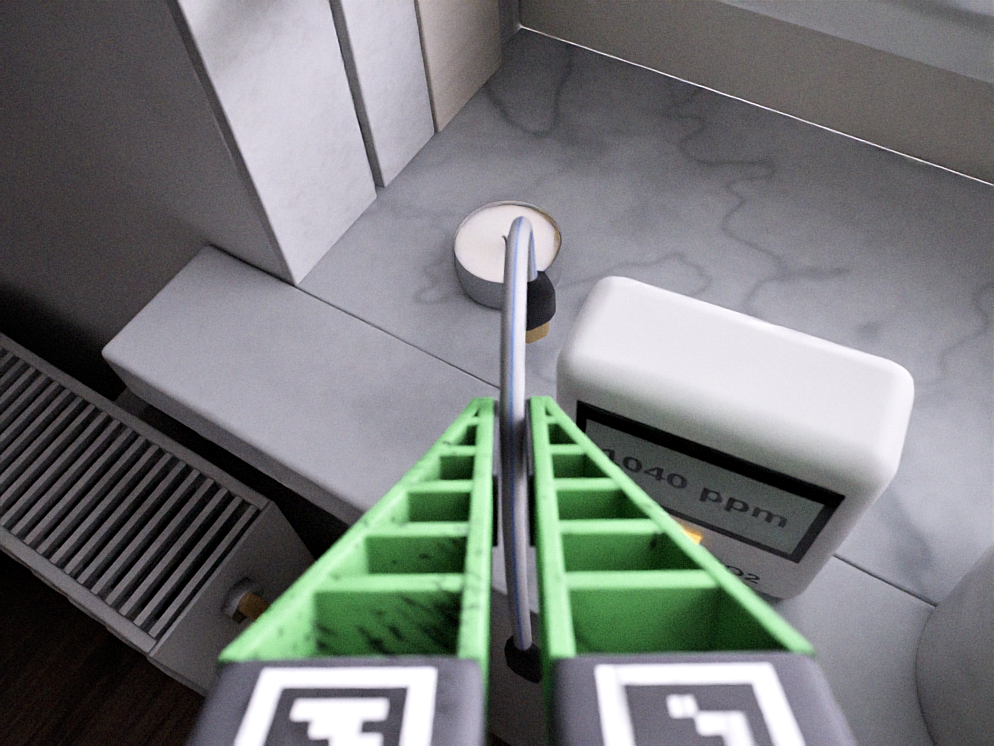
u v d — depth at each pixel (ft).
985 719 0.597
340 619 0.338
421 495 0.415
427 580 0.338
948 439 0.852
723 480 0.618
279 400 0.925
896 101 1.012
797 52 1.034
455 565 0.379
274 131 0.858
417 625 0.339
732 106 1.133
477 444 0.466
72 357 2.203
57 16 0.826
